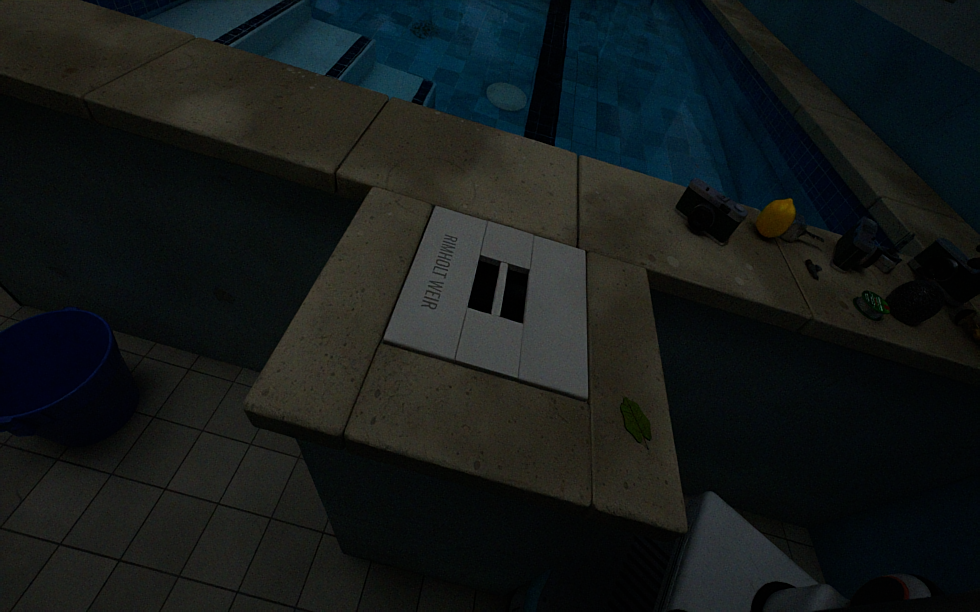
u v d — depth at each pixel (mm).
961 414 818
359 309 500
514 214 688
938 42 1275
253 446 1145
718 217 741
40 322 1004
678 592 584
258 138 673
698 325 782
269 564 988
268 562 990
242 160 677
